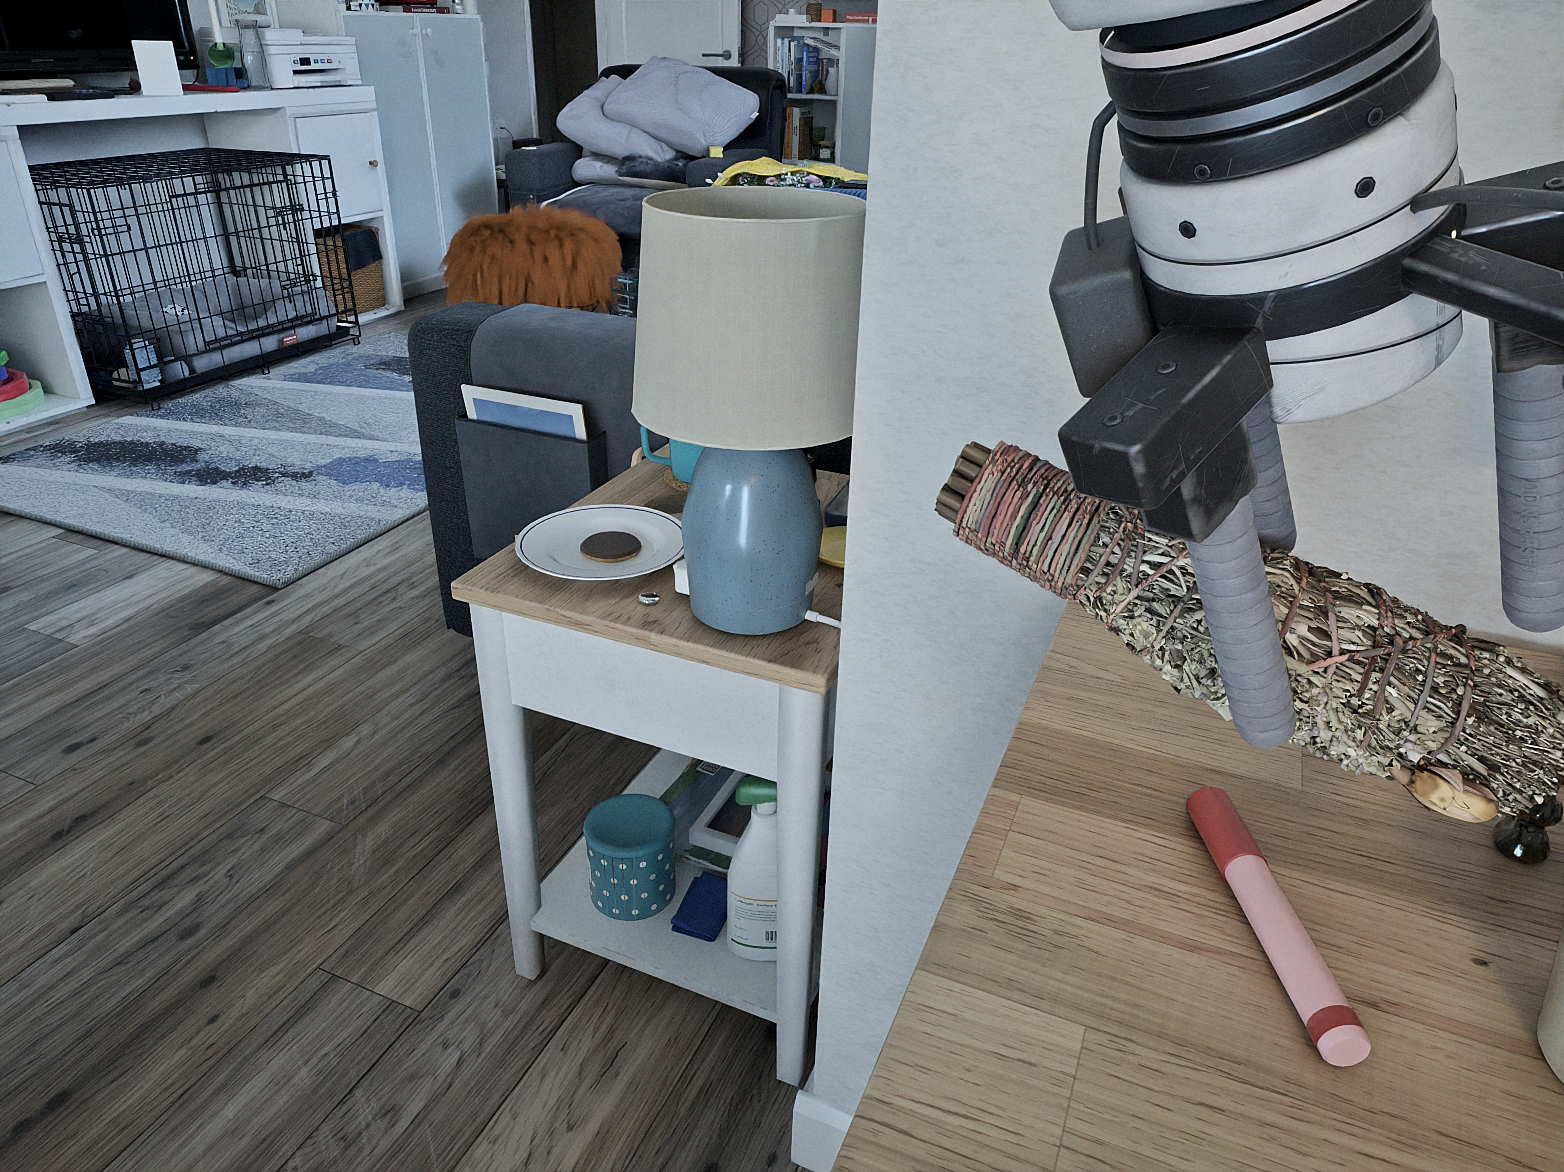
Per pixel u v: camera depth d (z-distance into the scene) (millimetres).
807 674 918
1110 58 227
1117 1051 359
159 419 3026
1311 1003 362
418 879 1453
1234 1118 338
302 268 3741
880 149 654
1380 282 225
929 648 791
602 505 1181
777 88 4553
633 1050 1219
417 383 1690
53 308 2961
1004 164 628
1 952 1325
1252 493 345
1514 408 258
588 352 1534
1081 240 277
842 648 823
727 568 931
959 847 858
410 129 4177
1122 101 229
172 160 3343
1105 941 402
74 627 2024
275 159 3381
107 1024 1235
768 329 797
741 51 5710
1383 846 453
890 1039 362
